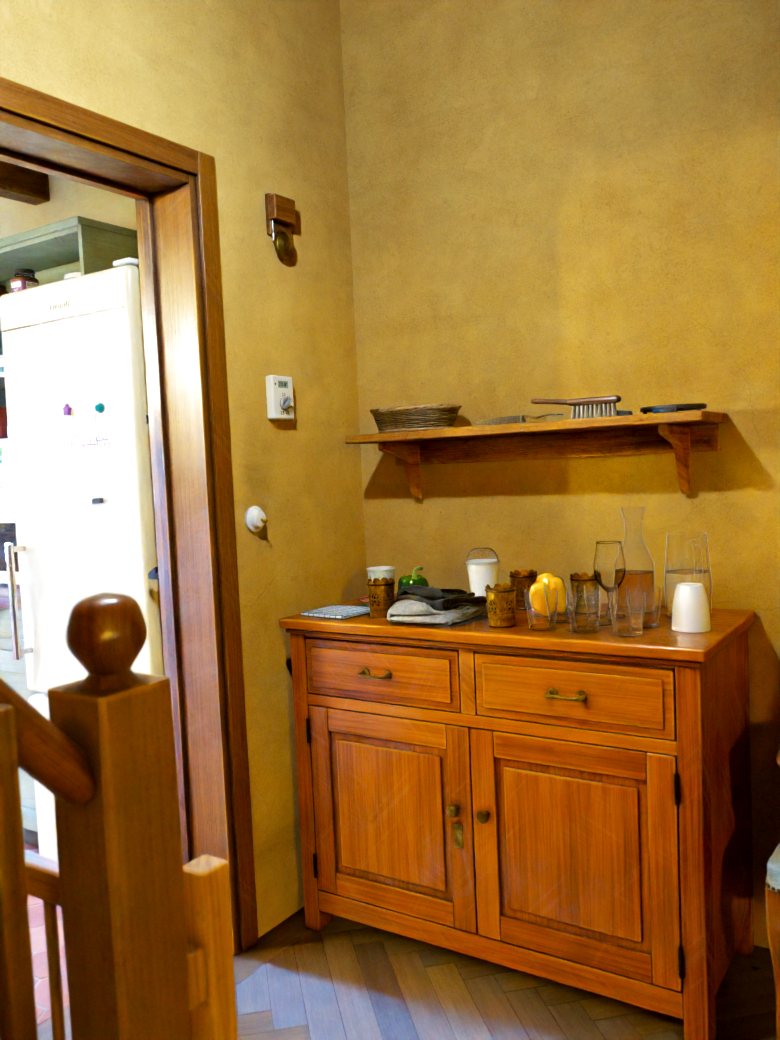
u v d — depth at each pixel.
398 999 2.103
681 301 2.240
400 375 2.715
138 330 2.423
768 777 2.215
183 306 2.246
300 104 2.569
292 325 2.536
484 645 2.062
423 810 2.208
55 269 3.539
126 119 2.039
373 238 2.730
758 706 2.215
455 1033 1.968
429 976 2.193
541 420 2.383
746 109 2.123
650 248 2.272
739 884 2.115
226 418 2.290
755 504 2.182
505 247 2.492
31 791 2.965
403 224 2.667
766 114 2.100
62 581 2.653
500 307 2.515
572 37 2.340
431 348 2.648
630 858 1.921
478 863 2.129
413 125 2.622
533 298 2.458
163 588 2.369
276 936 2.414
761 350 2.147
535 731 2.021
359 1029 1.998
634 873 1.918
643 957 1.919
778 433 2.140
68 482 2.601
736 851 2.089
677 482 2.281
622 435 2.333
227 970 0.971
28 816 2.972
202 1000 0.945
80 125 1.917
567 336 2.413
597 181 2.334
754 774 2.233
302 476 2.573
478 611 2.264
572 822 1.989
